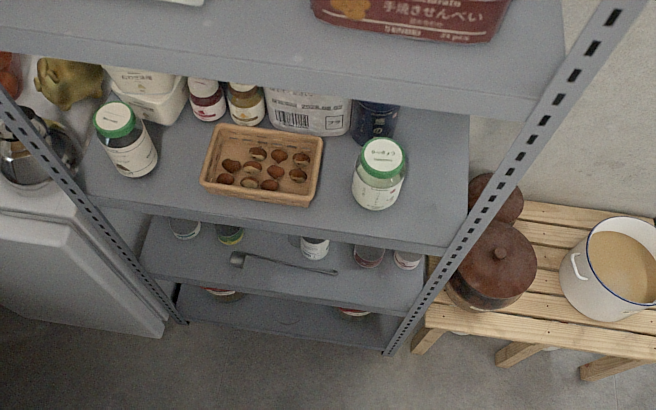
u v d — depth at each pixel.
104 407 1.698
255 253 1.392
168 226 1.420
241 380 1.748
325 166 1.025
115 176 1.001
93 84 1.148
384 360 1.791
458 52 0.604
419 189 1.008
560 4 0.645
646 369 1.804
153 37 0.600
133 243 1.400
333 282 1.362
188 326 1.823
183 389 1.730
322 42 0.604
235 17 0.618
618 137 1.321
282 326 1.733
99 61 0.629
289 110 0.991
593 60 0.512
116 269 1.346
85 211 1.043
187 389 1.730
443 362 1.794
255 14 0.621
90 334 1.801
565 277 1.472
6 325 1.806
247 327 1.731
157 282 1.633
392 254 1.402
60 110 1.184
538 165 1.478
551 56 0.605
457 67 0.594
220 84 1.107
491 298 1.296
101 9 0.617
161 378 1.744
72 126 1.166
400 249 0.989
